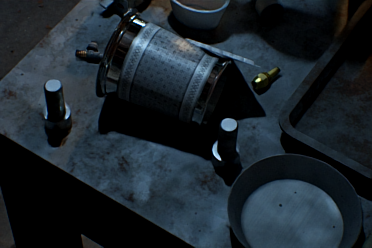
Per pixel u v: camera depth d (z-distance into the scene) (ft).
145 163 3.198
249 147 3.248
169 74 3.105
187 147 3.243
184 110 3.135
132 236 3.456
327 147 3.142
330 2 3.690
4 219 6.443
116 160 3.203
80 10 3.637
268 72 3.412
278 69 3.426
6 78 3.418
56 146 3.235
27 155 3.278
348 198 3.045
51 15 7.640
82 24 3.591
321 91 3.384
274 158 3.106
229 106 3.358
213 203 3.104
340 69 3.455
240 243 3.013
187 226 3.048
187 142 3.256
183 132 3.282
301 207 3.086
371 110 3.343
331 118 3.317
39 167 3.290
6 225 6.414
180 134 3.277
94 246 6.327
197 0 3.639
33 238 3.837
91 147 3.235
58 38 3.544
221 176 3.171
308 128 3.288
